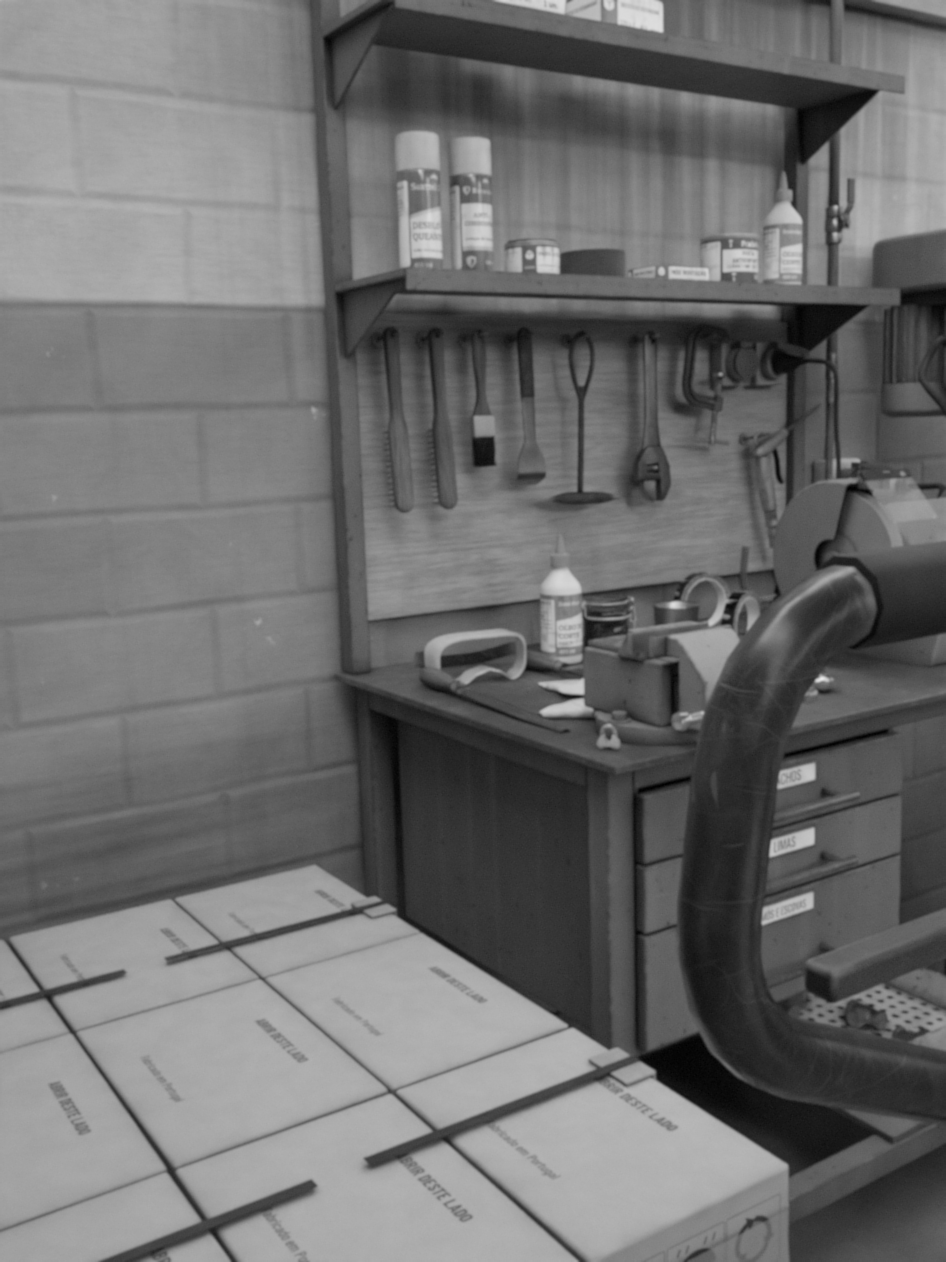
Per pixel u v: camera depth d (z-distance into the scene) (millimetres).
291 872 1829
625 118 2190
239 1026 1363
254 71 1819
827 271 2417
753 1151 1102
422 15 1730
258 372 1879
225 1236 1010
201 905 1714
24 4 1641
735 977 371
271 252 1867
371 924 1629
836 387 2243
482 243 1847
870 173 2539
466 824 1832
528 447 2059
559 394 2147
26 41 1647
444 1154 1112
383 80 1931
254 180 1839
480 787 1787
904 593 387
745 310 2399
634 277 1907
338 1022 1365
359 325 1850
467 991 1429
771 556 2475
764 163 2380
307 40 1857
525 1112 1175
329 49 1825
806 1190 1767
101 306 1741
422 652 1908
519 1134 1140
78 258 1717
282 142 1855
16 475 1707
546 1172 1081
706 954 371
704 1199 1036
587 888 1596
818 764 1645
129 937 1613
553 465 2159
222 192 1815
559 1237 999
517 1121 1161
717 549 2393
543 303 2144
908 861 2883
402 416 1921
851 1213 1996
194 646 1876
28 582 1733
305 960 1526
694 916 372
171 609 1850
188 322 1811
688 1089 2378
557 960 1673
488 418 2011
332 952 1547
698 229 2311
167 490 1825
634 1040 1544
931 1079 432
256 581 1918
